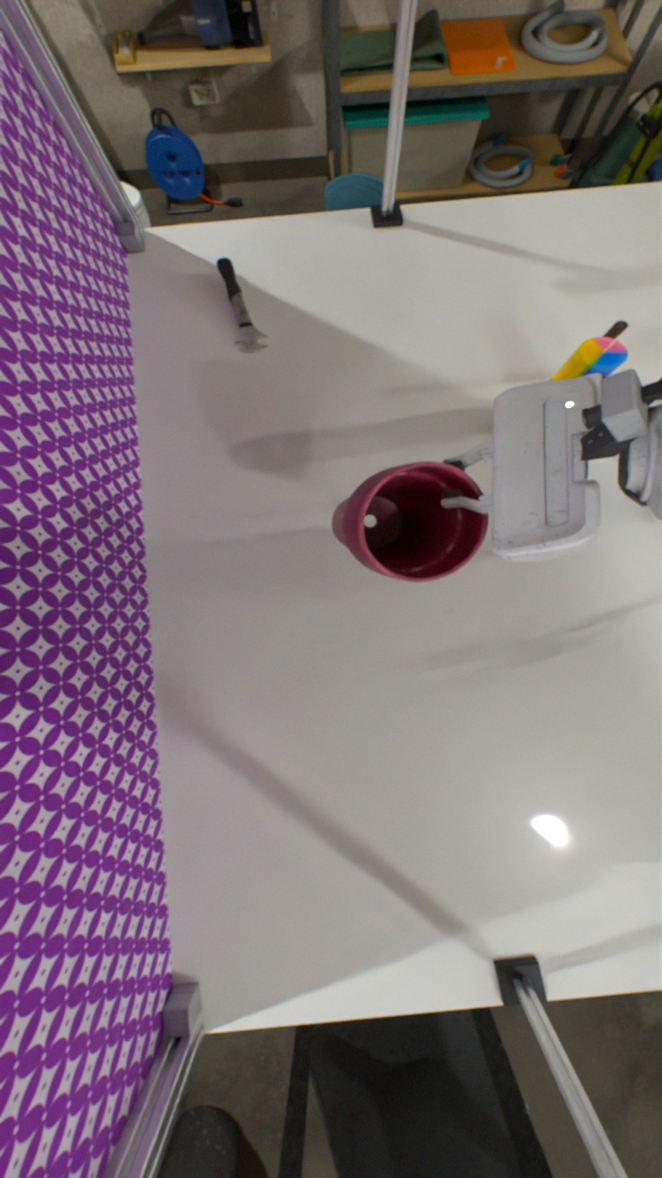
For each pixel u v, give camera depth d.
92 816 0.419
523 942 0.518
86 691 0.442
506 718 0.574
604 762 0.560
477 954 0.516
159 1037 0.470
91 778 0.427
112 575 0.529
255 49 1.427
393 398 0.681
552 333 0.701
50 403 0.461
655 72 1.638
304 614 0.609
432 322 0.710
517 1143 0.773
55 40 1.435
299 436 0.669
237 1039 1.248
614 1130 1.188
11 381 0.405
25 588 0.380
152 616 0.612
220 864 0.542
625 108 1.589
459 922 0.524
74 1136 0.337
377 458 0.659
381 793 0.556
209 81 1.562
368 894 0.532
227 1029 0.504
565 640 0.595
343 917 0.527
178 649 0.601
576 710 0.575
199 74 1.540
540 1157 0.747
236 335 0.711
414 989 0.510
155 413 0.682
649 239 0.739
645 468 0.257
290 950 0.520
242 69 1.544
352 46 1.410
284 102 1.652
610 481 0.644
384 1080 1.062
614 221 0.748
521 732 0.570
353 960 0.517
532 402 0.310
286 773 0.564
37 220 0.493
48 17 1.381
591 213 0.753
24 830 0.337
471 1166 1.024
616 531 0.627
